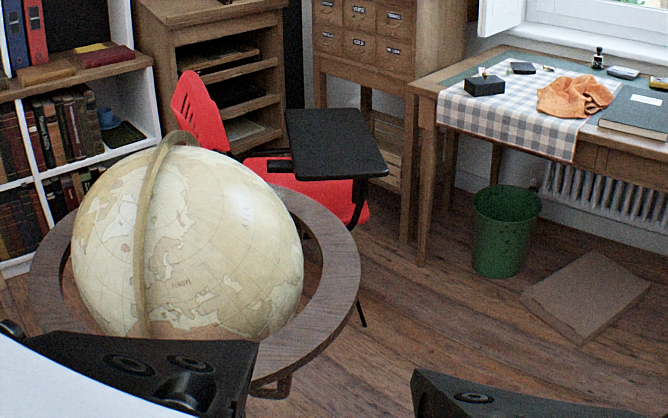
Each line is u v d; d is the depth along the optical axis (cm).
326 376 125.5
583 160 128.1
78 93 170.1
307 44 294.6
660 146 111.5
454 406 7.3
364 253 188.3
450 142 207.0
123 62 178.1
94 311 52.0
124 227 53.2
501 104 143.2
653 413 94.0
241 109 209.5
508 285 165.3
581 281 155.1
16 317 124.3
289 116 145.4
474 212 171.1
